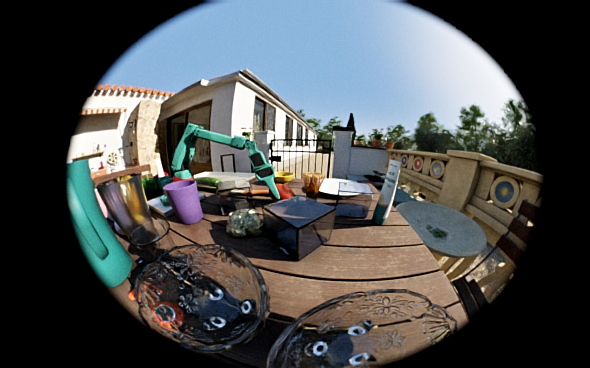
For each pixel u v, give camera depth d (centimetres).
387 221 26.1
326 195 42.6
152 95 149.6
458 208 39.6
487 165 24.0
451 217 37.7
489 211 21.7
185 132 21.9
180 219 19.8
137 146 128.4
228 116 177.3
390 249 17.1
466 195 35.7
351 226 25.1
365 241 20.1
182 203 19.0
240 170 204.9
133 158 146.2
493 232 16.4
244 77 151.4
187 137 22.5
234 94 162.3
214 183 43.6
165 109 190.0
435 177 67.7
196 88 146.4
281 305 8.5
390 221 26.0
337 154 169.0
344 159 169.4
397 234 21.0
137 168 43.4
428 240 30.2
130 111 110.5
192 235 18.0
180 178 24.8
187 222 20.5
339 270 14.1
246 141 27.9
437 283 7.6
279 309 7.9
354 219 27.8
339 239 21.1
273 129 341.0
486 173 26.2
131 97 91.4
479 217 26.0
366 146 157.7
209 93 166.5
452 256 16.7
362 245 19.1
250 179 55.9
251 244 18.8
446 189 51.1
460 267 25.7
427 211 47.4
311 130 922.5
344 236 21.9
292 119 489.4
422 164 83.9
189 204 20.3
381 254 16.3
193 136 24.1
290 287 11.3
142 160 145.0
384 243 18.9
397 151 122.0
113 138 91.3
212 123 185.9
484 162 25.7
